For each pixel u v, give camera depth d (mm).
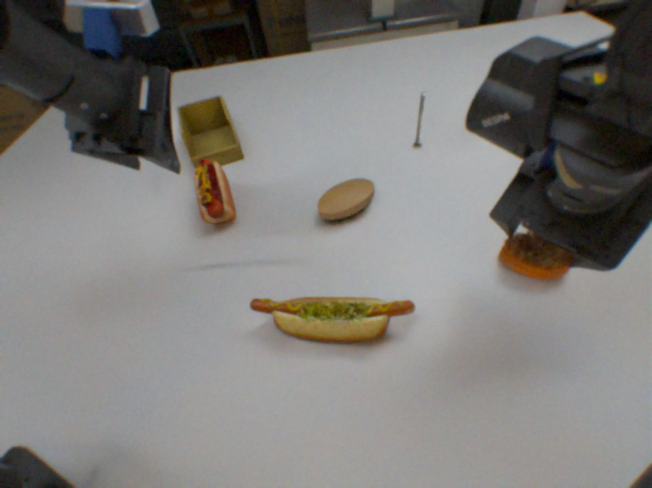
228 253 508
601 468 289
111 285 493
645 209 274
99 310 466
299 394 359
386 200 544
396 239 487
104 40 302
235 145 641
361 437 326
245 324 424
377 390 353
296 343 398
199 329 427
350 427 333
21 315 476
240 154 661
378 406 342
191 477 320
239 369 386
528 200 300
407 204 532
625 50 150
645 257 419
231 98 870
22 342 446
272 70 962
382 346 384
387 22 1226
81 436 357
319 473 311
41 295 497
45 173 730
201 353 404
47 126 890
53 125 890
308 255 487
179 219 574
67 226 598
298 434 334
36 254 558
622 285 398
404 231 495
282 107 803
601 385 331
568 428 311
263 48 2656
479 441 312
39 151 801
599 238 269
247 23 2097
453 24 1240
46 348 435
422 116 578
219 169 577
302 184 598
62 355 425
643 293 389
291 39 2251
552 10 1019
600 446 299
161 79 333
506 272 429
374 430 328
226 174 646
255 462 322
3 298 502
